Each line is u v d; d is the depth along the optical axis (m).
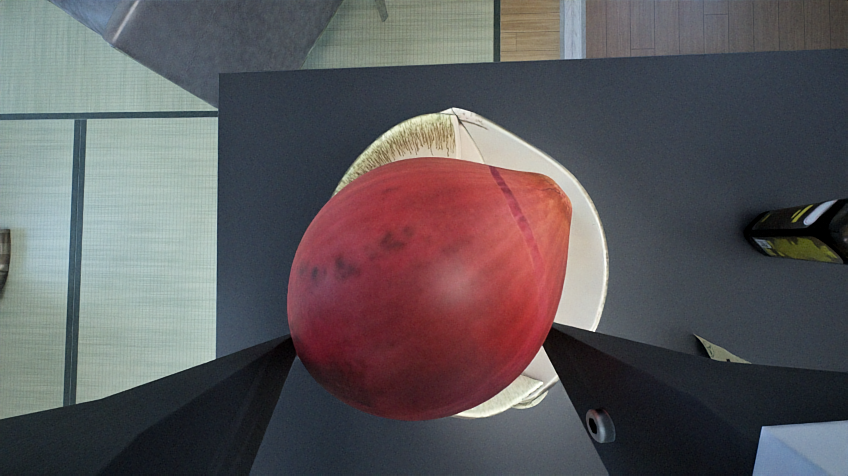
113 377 1.265
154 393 0.053
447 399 0.063
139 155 1.286
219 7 0.643
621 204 0.305
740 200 0.299
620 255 0.304
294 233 0.321
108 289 1.277
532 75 0.313
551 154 0.310
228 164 0.327
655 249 0.302
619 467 0.061
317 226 0.072
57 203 1.299
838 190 0.295
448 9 1.236
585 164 0.308
